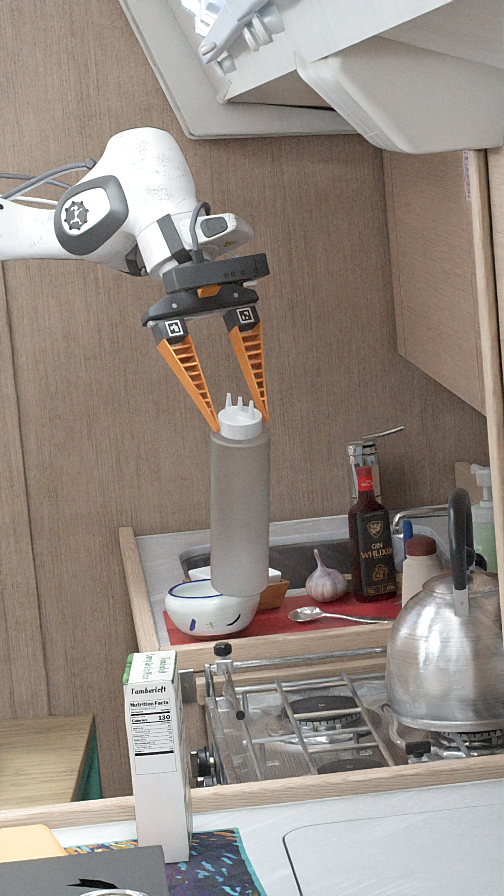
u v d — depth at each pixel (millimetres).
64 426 3569
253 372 2715
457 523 2445
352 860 2058
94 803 2222
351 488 3562
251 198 3542
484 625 2447
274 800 2229
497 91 1462
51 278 3533
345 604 3031
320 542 3511
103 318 3549
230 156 3529
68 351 3552
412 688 2468
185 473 3597
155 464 3591
